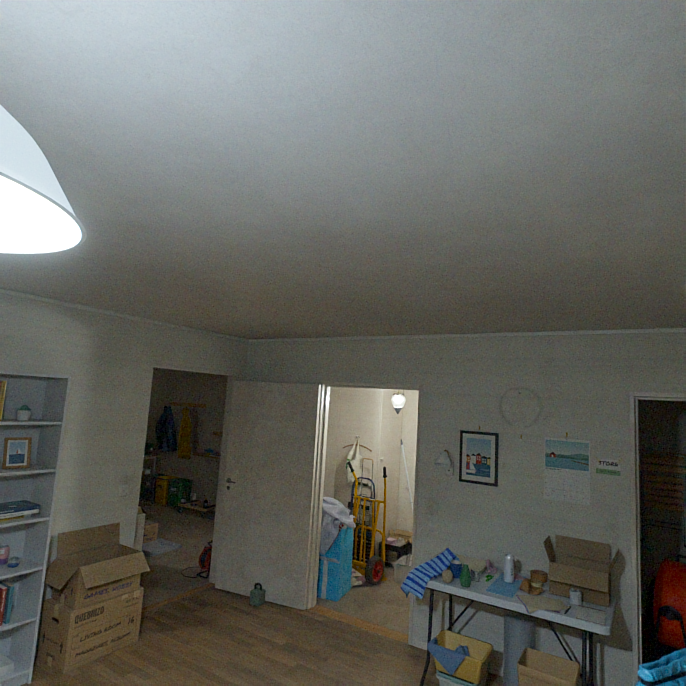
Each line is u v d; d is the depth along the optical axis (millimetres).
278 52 863
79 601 3239
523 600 2912
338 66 889
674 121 993
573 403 3424
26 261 2440
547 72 873
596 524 3248
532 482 3495
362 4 748
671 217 1459
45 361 3417
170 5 772
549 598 2968
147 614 4038
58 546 3440
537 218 1525
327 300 2947
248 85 959
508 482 3582
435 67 877
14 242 653
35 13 806
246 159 1258
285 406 4633
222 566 4657
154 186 1457
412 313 3197
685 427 4701
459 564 3244
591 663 3049
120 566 3434
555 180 1272
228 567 4630
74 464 3579
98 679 3096
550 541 3291
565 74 875
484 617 3540
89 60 913
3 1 784
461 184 1326
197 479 8124
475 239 1745
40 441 3321
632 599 3076
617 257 1848
